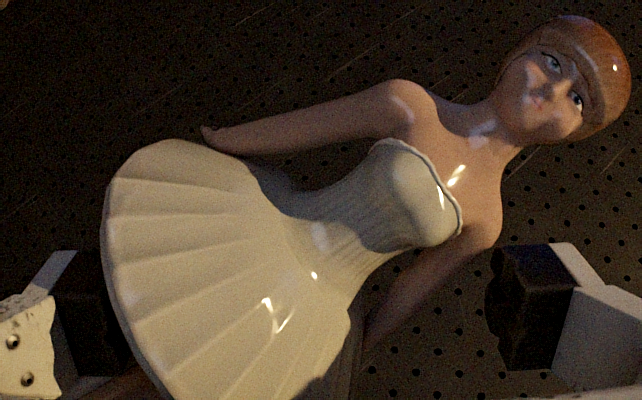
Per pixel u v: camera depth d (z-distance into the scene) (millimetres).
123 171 89
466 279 454
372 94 91
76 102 583
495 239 96
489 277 453
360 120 92
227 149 105
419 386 415
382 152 88
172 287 78
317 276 90
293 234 90
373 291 455
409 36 593
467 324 436
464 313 440
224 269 82
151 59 605
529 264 88
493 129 87
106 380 122
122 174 87
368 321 112
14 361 75
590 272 85
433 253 100
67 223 507
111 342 86
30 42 644
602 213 474
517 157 509
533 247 94
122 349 90
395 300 105
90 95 586
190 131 555
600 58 79
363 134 94
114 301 76
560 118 83
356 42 593
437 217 85
